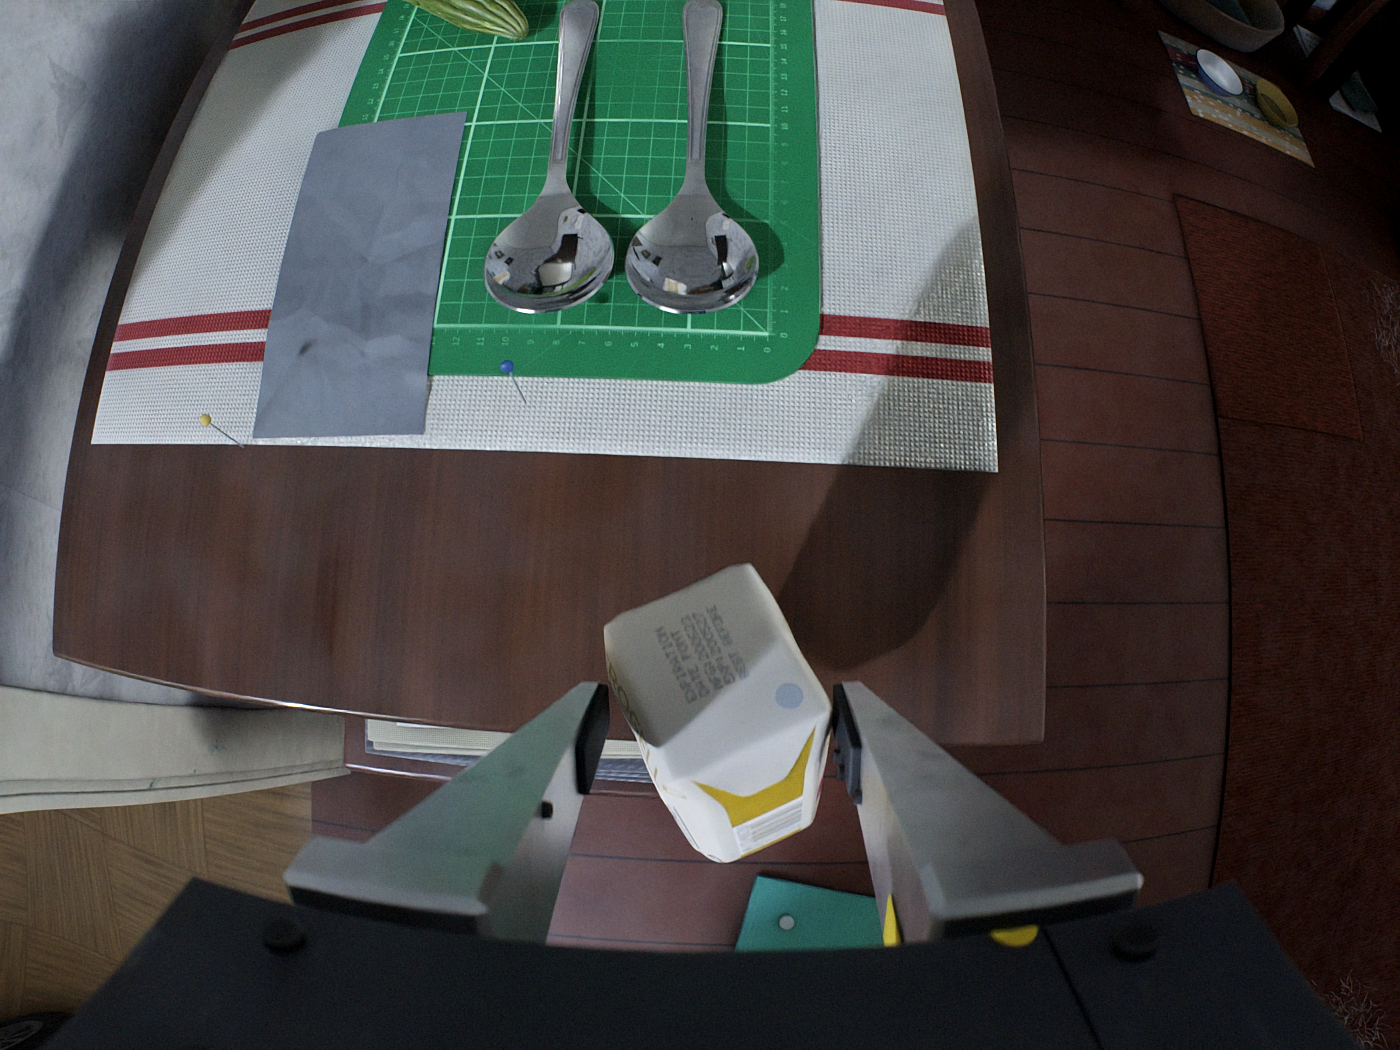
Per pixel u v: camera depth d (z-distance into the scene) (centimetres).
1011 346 33.4
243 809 99.3
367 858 9.7
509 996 7.4
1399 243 126.6
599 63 35.5
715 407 32.5
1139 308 117.5
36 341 38.3
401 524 31.3
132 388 32.2
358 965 7.5
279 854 98.3
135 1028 5.2
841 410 32.6
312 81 35.7
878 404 32.7
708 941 98.4
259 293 33.2
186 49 48.0
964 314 33.6
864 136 35.3
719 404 32.5
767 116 35.1
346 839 99.3
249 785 72.9
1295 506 111.5
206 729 63.7
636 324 32.9
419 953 7.9
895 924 11.3
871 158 35.0
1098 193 121.6
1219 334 116.8
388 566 31.0
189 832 97.9
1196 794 102.9
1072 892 8.9
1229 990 6.1
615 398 32.5
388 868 9.5
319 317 32.6
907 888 10.9
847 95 35.8
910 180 34.9
